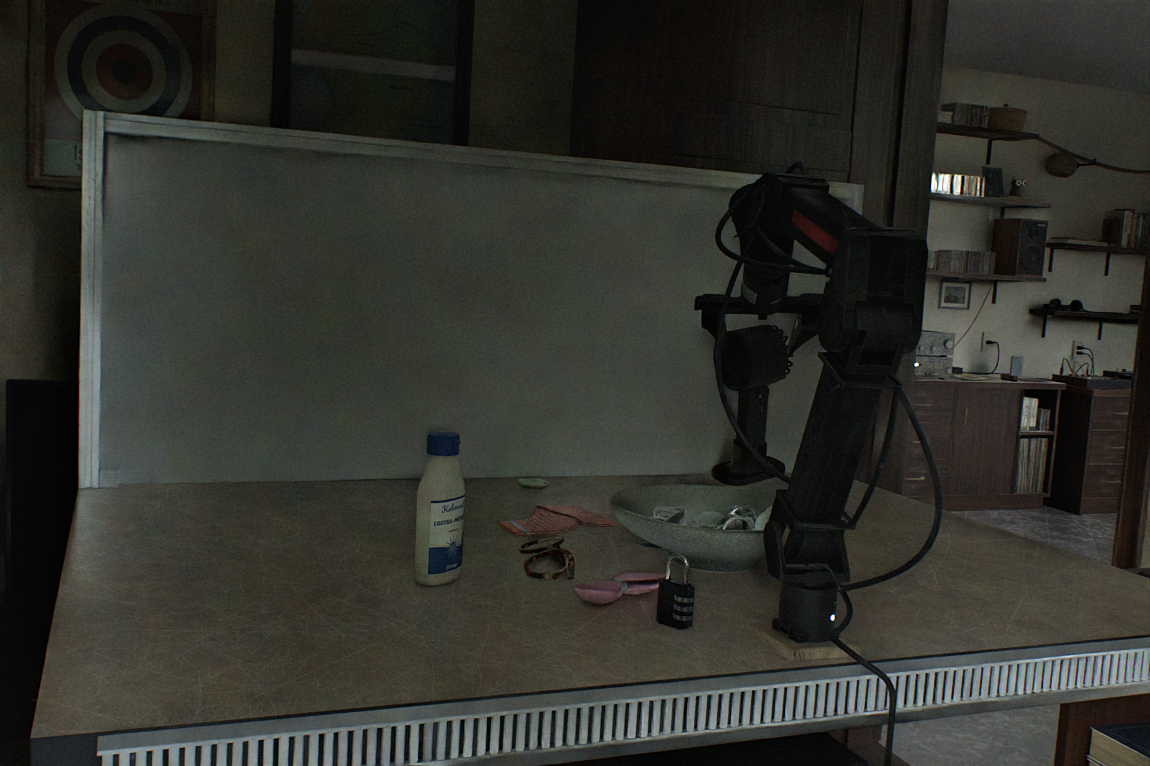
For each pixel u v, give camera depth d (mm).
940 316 6597
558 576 1438
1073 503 6404
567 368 2100
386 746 979
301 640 1159
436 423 2020
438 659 1127
